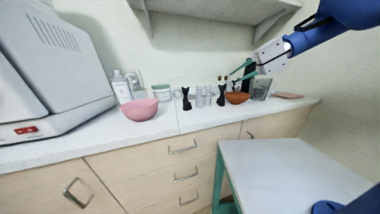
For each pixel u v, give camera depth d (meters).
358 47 0.349
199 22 0.540
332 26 0.209
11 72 0.166
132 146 0.244
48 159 0.185
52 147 0.200
